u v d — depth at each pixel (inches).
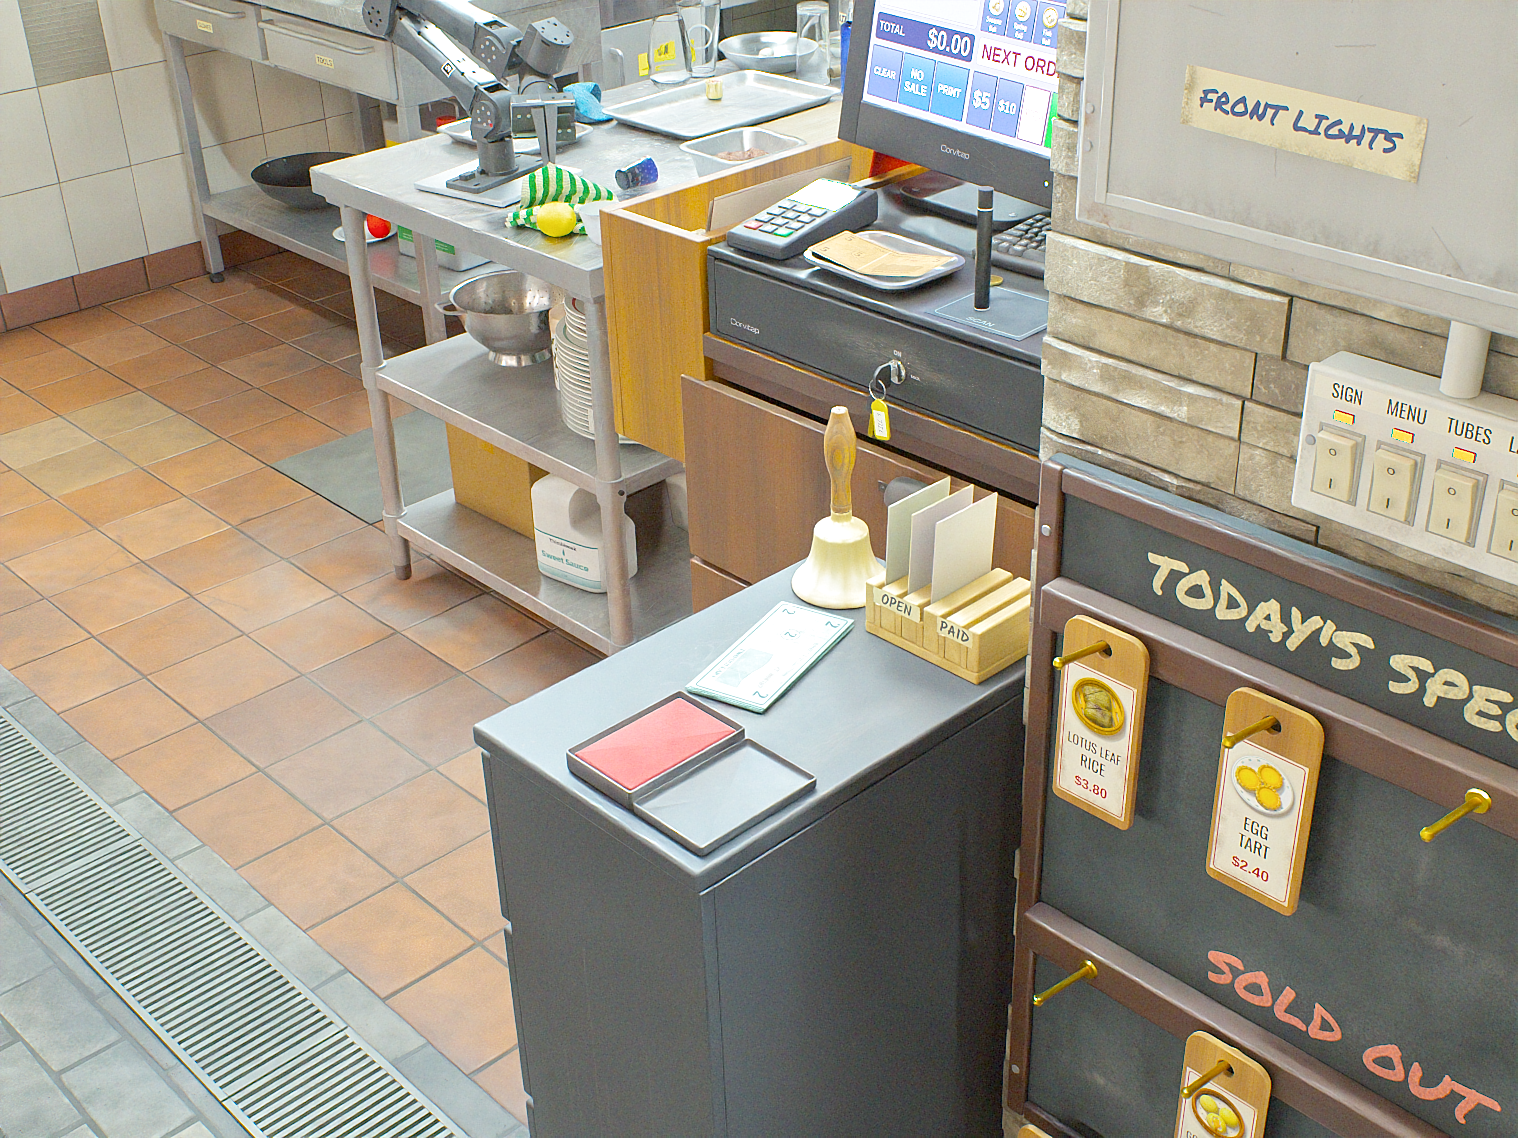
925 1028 56.90
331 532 147.38
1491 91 31.06
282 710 124.47
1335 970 47.16
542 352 131.64
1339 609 42.91
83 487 156.13
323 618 135.23
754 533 80.02
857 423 73.47
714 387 78.48
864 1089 55.54
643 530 134.22
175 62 187.64
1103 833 51.75
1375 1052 47.18
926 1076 58.02
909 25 76.20
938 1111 59.41
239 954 102.67
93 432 165.97
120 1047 96.50
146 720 123.91
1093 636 47.17
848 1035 53.78
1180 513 45.09
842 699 52.75
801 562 59.99
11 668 130.45
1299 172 34.32
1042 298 69.14
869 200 76.45
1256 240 35.48
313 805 114.84
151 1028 97.65
